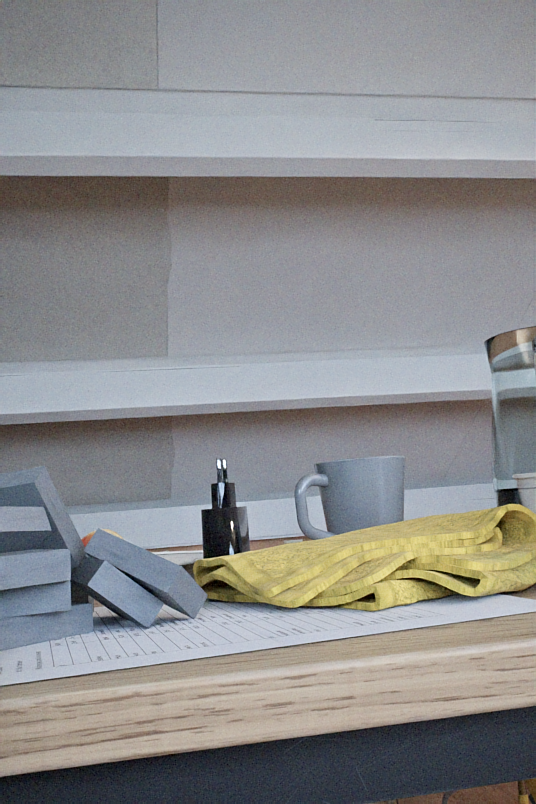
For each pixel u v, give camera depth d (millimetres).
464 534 477
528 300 2520
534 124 1975
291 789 307
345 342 2546
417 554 425
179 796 300
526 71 1859
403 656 288
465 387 2605
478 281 2413
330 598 406
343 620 371
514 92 1899
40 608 366
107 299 2234
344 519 653
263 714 276
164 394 2442
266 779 306
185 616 424
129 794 296
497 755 324
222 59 1719
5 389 2385
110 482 2989
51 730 263
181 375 2501
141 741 267
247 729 274
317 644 319
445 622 344
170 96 1776
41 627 372
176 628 384
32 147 1664
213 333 2415
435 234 2229
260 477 3128
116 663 307
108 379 2457
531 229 2272
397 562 412
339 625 357
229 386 2493
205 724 272
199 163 1730
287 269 2249
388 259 2279
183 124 1789
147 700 269
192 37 1670
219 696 274
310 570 425
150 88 1747
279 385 2519
